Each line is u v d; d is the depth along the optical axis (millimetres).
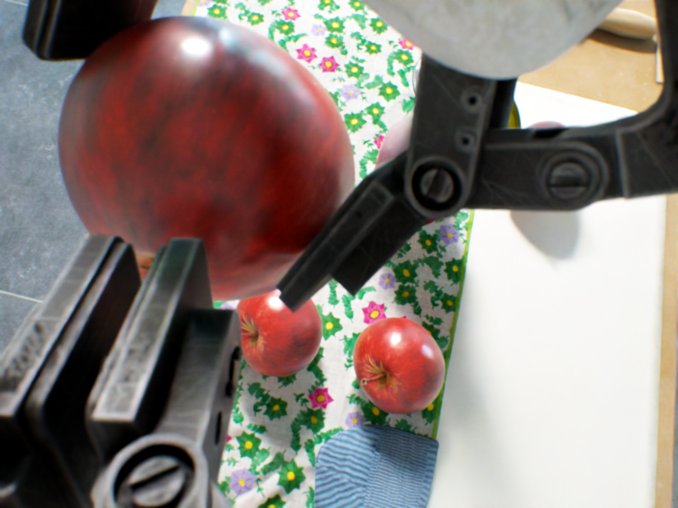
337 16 590
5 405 65
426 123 91
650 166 84
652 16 627
